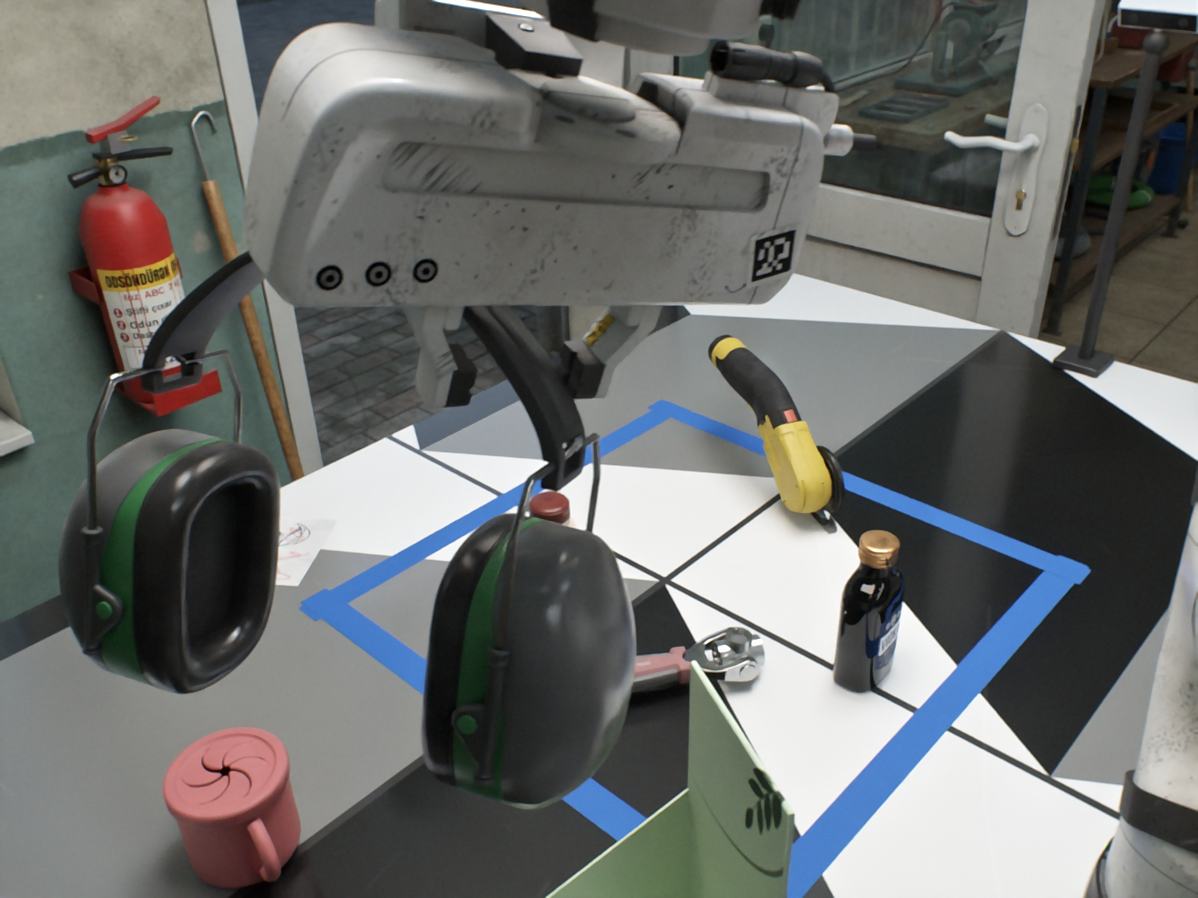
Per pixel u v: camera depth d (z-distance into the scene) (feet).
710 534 3.641
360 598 3.385
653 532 3.659
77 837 2.607
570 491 3.894
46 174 4.588
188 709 2.977
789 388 4.549
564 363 1.351
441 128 0.973
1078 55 5.210
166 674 1.440
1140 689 2.955
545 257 1.138
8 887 2.488
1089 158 10.340
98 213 4.511
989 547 3.537
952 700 2.935
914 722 2.868
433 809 2.655
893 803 2.637
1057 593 3.323
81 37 4.514
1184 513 3.680
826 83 1.249
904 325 5.075
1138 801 1.743
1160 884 1.716
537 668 1.230
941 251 6.113
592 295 1.201
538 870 2.494
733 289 1.302
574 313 8.921
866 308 5.259
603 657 1.284
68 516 1.419
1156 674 1.792
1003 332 4.981
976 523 3.659
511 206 1.080
